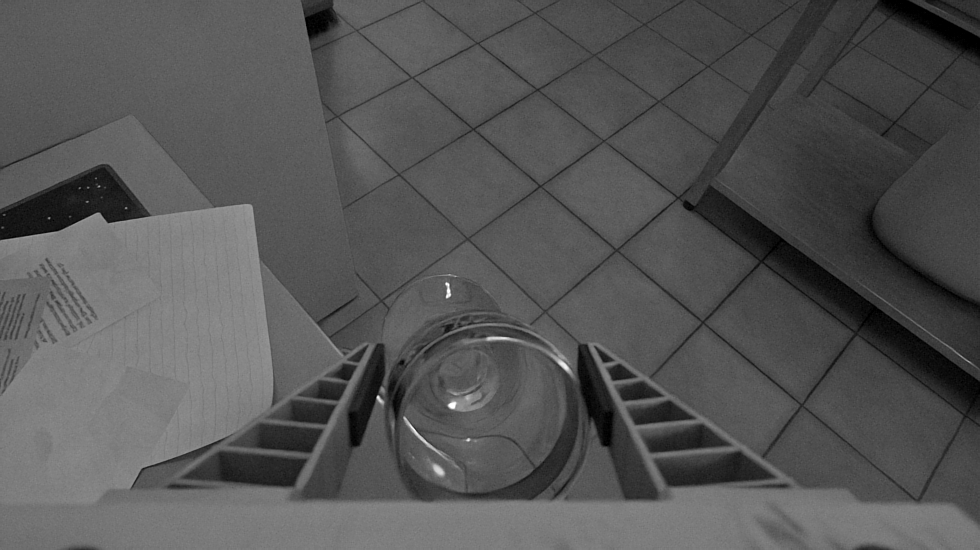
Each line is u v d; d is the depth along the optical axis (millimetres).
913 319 1377
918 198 1352
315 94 873
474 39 2016
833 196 1566
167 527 58
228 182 877
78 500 373
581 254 1574
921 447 1378
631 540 57
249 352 436
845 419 1395
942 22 2374
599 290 1518
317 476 92
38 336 424
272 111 840
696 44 2133
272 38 756
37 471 377
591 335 1444
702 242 1640
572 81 1952
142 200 500
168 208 499
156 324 439
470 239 1562
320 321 1387
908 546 56
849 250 1470
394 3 2076
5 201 486
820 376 1450
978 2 2151
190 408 410
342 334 1375
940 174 1295
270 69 787
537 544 56
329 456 99
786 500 80
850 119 1745
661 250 1609
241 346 438
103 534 57
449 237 1558
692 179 1767
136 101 690
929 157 1344
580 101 1903
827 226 1506
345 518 59
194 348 432
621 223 1646
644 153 1806
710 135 1880
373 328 1392
